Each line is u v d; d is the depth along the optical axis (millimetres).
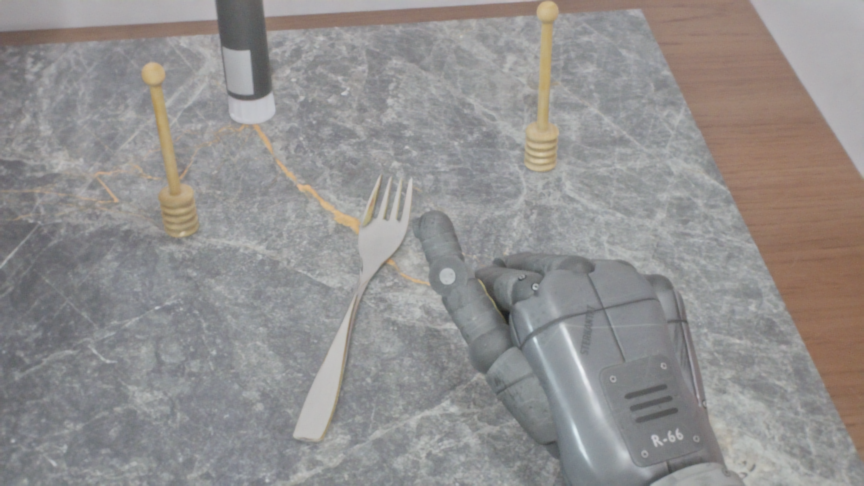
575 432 468
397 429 592
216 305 663
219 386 616
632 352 479
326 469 573
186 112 812
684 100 817
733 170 756
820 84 1024
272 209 729
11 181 754
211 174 757
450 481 567
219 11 753
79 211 729
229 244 704
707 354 630
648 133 787
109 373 624
